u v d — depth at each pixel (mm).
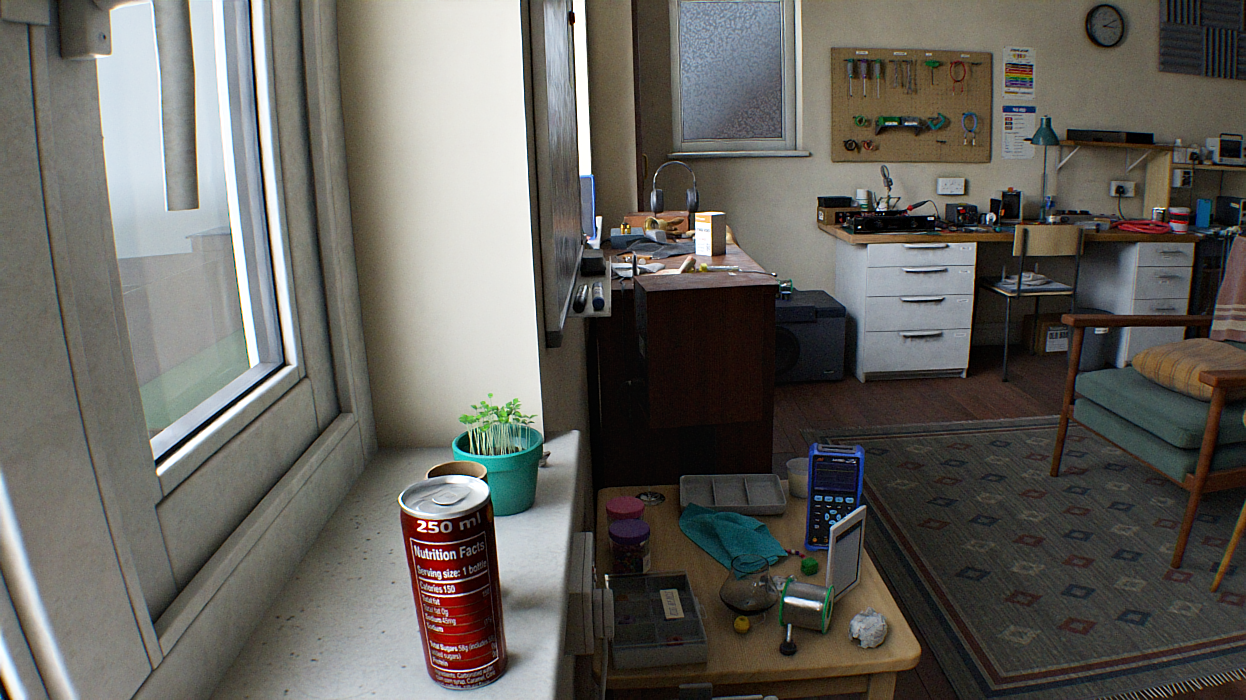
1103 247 4078
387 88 752
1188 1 3947
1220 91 4106
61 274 333
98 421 384
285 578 582
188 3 351
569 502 713
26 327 307
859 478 1361
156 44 348
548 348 949
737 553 1407
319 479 670
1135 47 4053
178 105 355
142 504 422
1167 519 2356
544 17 823
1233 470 2002
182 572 460
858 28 4060
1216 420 1935
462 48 743
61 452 329
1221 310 2545
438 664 459
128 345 423
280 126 647
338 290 741
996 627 1919
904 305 3826
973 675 1746
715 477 1703
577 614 893
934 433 3237
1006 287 3832
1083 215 4170
